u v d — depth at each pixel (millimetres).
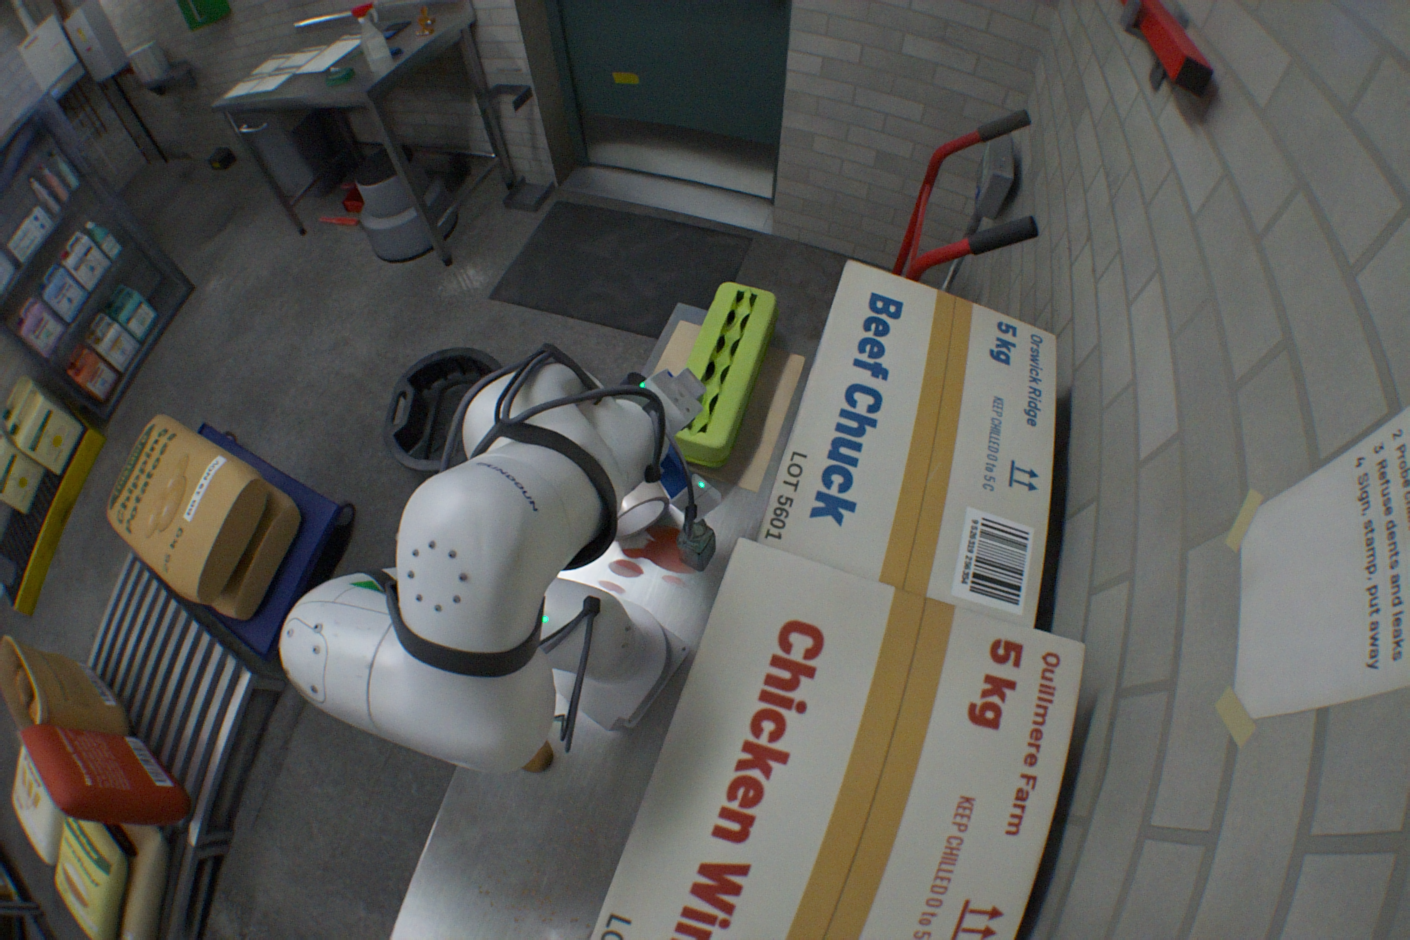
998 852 307
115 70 1971
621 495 387
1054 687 359
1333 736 151
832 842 318
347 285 2204
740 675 370
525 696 257
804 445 579
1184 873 210
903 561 525
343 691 245
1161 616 364
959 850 310
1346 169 198
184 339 2136
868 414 594
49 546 1575
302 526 1554
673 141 2221
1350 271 205
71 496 1704
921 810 325
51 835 711
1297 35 220
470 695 236
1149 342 502
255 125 1681
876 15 1306
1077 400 668
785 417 846
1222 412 351
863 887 303
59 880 606
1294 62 235
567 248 2226
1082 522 564
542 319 2070
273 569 1436
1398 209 150
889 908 295
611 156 2401
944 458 572
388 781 1359
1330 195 220
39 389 1514
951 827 318
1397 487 153
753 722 356
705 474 805
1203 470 363
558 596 455
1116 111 661
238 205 2604
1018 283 1092
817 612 388
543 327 2053
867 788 334
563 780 627
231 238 2458
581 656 438
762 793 335
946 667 369
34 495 1572
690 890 305
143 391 2007
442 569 228
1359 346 197
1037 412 597
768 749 348
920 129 1589
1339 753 141
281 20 1763
